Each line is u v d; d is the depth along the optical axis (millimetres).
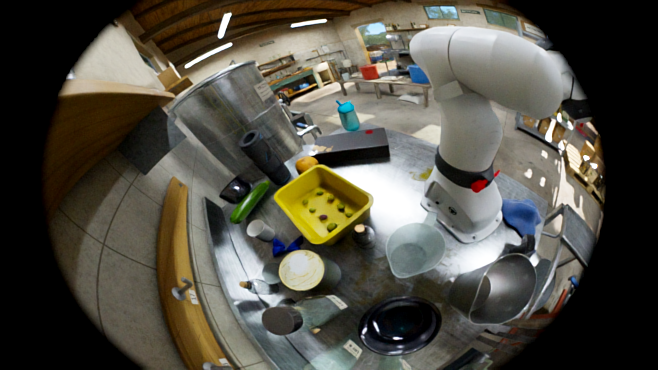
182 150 645
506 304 82
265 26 2421
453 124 184
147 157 265
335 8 2588
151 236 197
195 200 474
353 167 507
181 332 82
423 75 1808
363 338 147
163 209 273
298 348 192
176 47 1972
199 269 254
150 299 97
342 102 3173
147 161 269
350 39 4092
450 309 170
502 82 67
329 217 407
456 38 82
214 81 444
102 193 121
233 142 648
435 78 165
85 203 73
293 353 173
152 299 100
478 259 212
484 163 188
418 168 422
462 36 73
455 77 133
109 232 105
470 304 100
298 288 215
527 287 65
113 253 91
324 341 198
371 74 2547
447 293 197
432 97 2335
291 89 4429
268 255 385
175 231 259
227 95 508
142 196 236
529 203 200
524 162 930
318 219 413
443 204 296
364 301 246
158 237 207
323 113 3015
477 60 76
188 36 1822
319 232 386
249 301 267
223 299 231
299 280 225
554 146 662
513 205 216
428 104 2113
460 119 173
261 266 366
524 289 69
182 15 503
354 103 2953
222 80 461
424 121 1902
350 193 406
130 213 176
